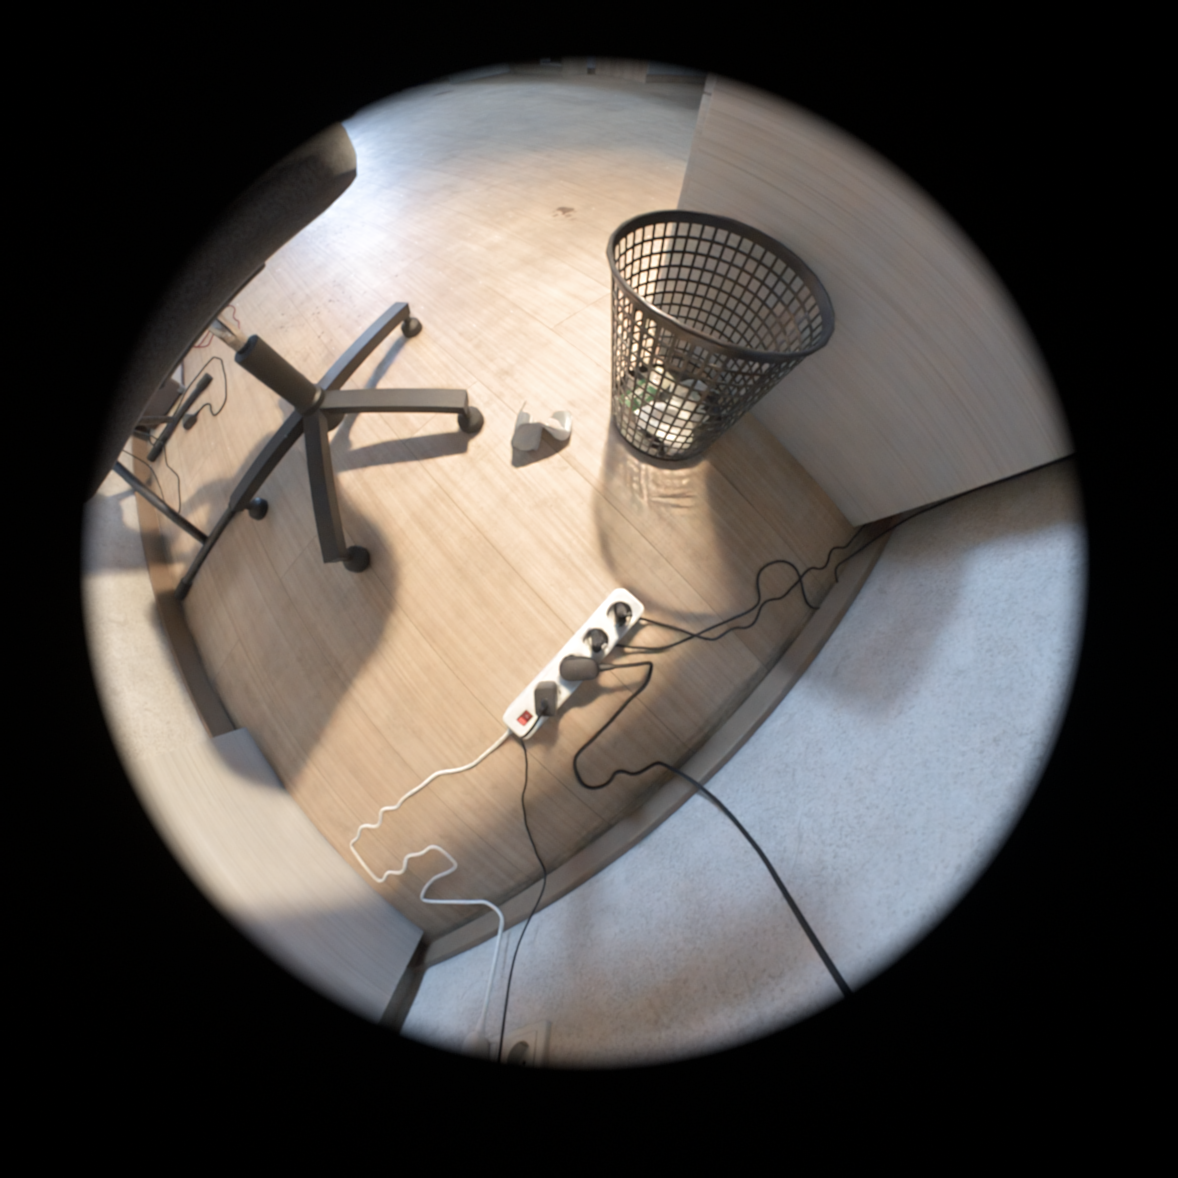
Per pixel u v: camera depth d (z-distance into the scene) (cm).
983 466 24.0
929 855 11.6
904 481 36.6
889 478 38.8
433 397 45.1
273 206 10.2
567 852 43.6
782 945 14.1
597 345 56.2
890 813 17.0
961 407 22.8
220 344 58.4
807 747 31.3
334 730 45.5
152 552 45.0
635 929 24.8
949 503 35.5
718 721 47.2
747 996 11.7
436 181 68.5
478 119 81.6
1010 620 17.3
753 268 32.1
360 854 41.9
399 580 49.5
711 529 51.4
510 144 73.7
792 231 24.2
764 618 49.5
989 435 21.3
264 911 21.9
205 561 49.0
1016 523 21.2
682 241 35.8
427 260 60.6
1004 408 18.0
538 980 23.4
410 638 48.2
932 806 14.3
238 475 51.9
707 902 22.9
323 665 47.1
